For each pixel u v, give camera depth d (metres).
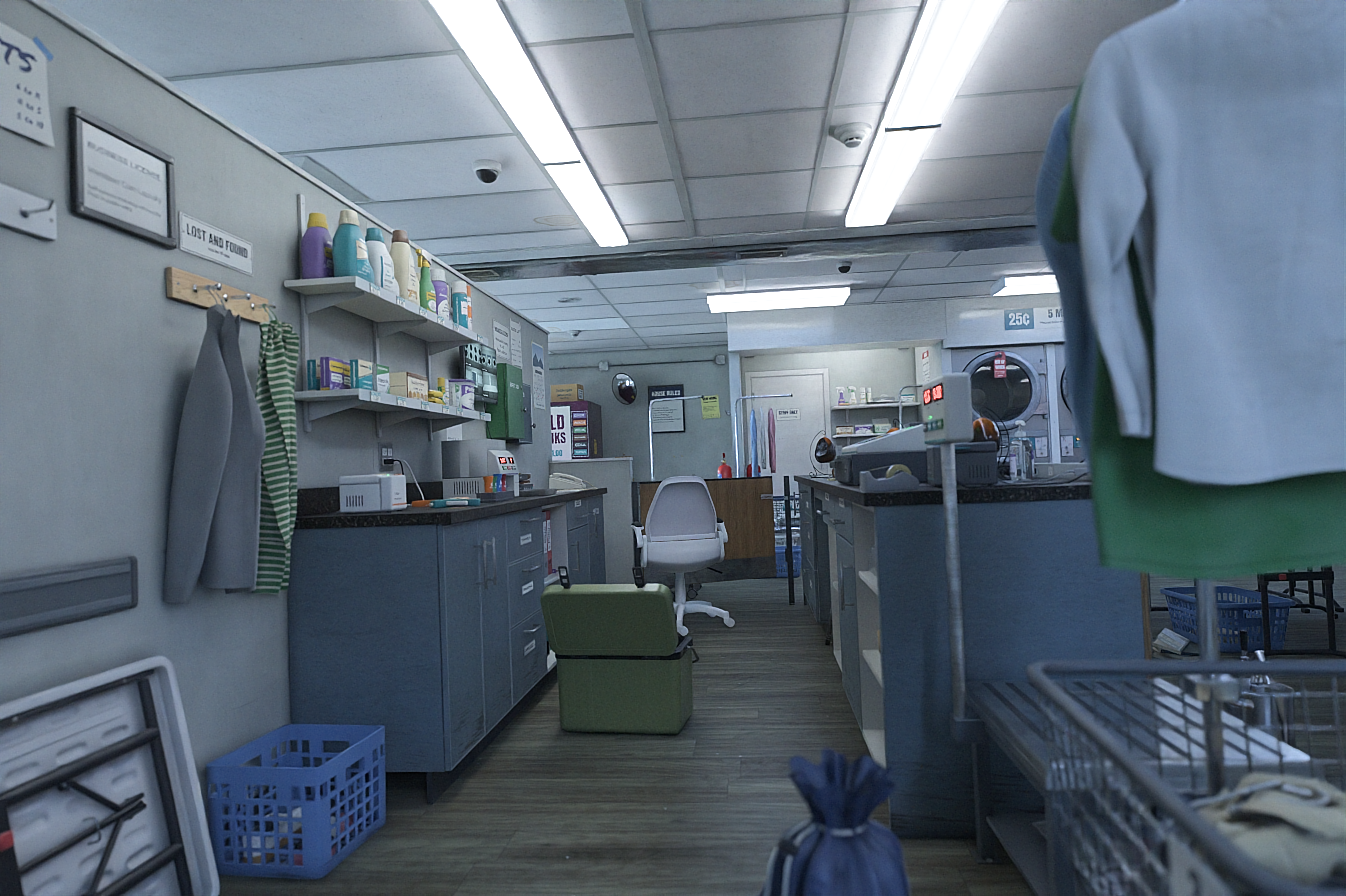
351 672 2.418
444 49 2.429
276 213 2.481
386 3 2.182
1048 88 2.847
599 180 3.574
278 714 2.381
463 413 3.335
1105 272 0.923
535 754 2.775
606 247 4.608
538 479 5.385
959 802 2.042
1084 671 1.165
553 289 6.377
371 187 3.546
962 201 4.070
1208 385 0.896
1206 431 0.895
